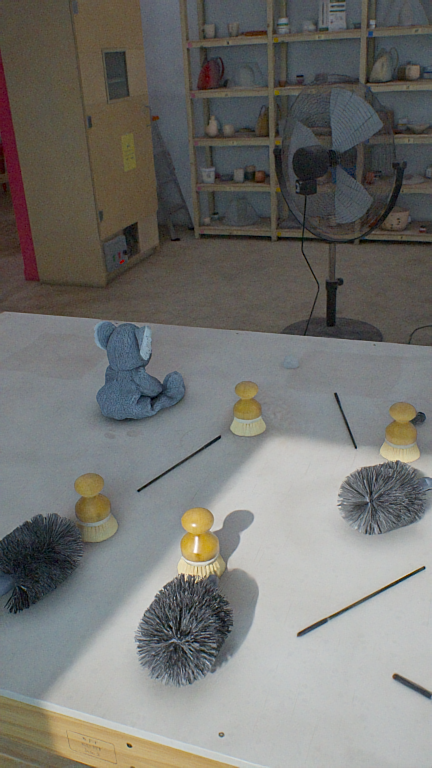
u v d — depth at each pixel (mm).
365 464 1270
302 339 1814
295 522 1129
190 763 801
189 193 6351
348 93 3274
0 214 7461
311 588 991
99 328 1472
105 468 1307
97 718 820
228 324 4157
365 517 1061
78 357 1791
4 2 4312
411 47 5246
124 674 873
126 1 4774
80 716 830
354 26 5157
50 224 4879
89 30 4379
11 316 2104
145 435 1410
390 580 997
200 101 5963
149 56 5950
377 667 861
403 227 5481
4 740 1039
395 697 821
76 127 4501
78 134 4517
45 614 975
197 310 4407
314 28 5161
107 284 5006
